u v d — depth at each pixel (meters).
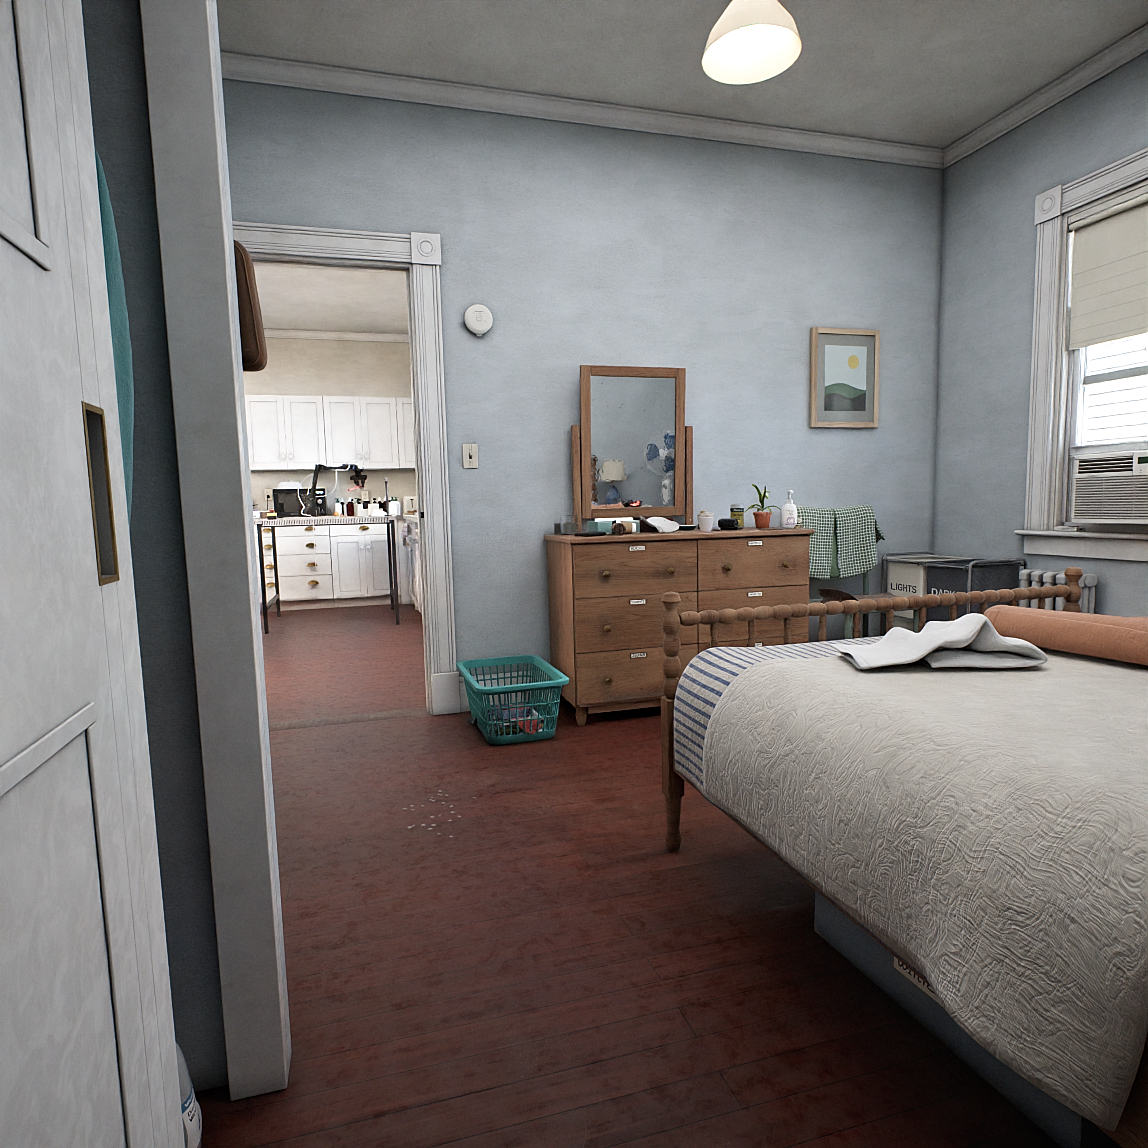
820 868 1.233
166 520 1.134
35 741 0.406
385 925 1.711
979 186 3.730
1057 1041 0.815
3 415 0.390
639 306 3.541
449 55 2.960
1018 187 3.515
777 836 1.360
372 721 3.355
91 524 0.508
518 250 3.353
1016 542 3.632
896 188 3.876
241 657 1.147
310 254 3.093
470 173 3.261
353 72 3.040
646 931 1.661
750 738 1.477
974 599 2.249
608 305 3.497
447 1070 1.266
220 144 1.091
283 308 6.597
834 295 3.834
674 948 1.596
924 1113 1.154
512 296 3.365
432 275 3.244
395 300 6.432
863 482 3.996
